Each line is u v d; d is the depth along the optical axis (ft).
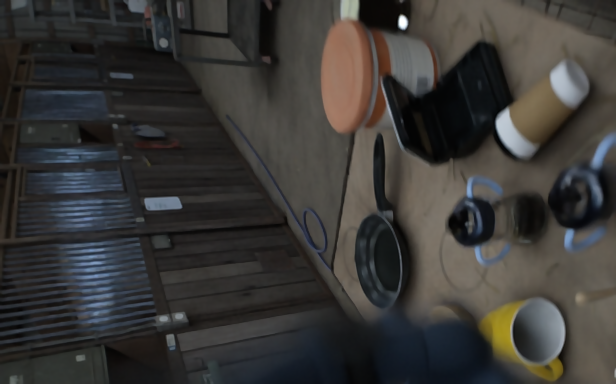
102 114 16.115
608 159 1.555
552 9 4.230
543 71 1.704
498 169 2.019
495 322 1.881
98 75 18.047
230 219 12.017
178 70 21.099
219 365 8.512
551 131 1.633
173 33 9.216
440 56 2.190
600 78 1.515
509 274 2.102
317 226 10.779
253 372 0.212
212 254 11.056
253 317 9.638
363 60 1.961
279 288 10.581
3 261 9.403
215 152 15.507
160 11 9.669
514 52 1.802
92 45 22.350
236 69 14.058
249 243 11.732
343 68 2.136
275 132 12.031
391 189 2.854
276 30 10.453
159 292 9.617
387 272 3.099
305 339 0.239
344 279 3.819
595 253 1.681
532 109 1.580
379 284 3.223
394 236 2.710
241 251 11.395
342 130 2.266
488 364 0.272
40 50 20.260
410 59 2.105
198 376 0.209
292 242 12.177
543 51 1.685
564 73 1.475
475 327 0.266
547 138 1.673
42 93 16.617
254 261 11.180
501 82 1.826
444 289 2.583
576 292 1.793
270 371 0.215
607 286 1.666
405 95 2.024
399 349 0.252
